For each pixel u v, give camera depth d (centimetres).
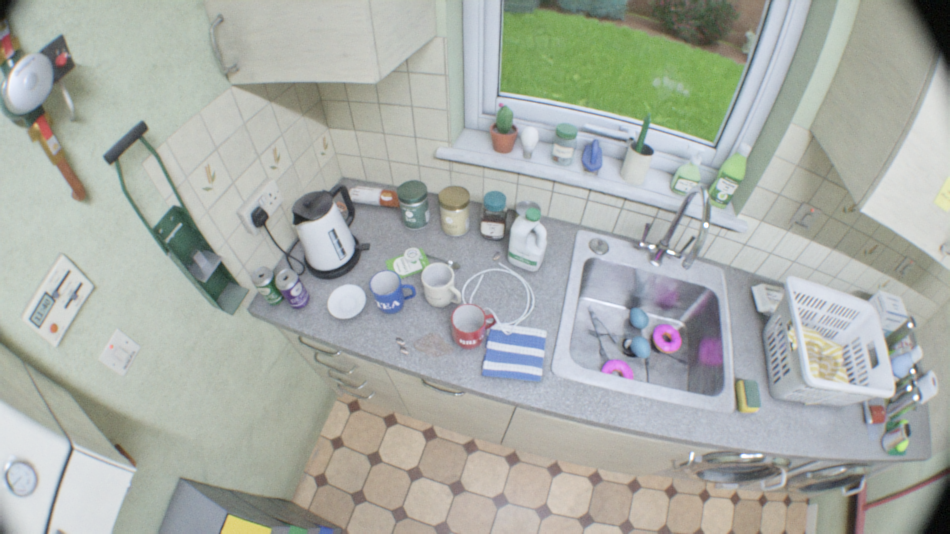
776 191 79.7
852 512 81.9
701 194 75.5
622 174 99.9
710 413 78.5
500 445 159.9
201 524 69.2
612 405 82.2
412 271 106.6
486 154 107.0
